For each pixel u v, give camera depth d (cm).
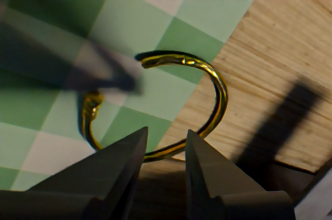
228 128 19.0
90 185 9.0
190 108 17.2
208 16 14.6
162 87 15.8
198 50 15.4
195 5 14.1
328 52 18.5
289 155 22.6
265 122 19.9
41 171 16.0
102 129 15.9
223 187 10.3
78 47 13.3
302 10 16.3
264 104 19.0
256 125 19.7
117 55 14.1
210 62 16.0
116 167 10.2
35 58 12.9
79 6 12.5
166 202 20.7
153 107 16.3
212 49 15.6
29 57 12.8
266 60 17.2
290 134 21.4
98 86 14.6
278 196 9.1
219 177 10.9
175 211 21.5
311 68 18.7
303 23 16.8
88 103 14.1
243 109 18.6
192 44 15.1
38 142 15.0
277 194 9.2
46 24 12.4
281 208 8.8
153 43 14.4
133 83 15.1
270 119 19.9
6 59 12.6
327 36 17.8
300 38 17.2
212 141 19.1
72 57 13.4
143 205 20.1
